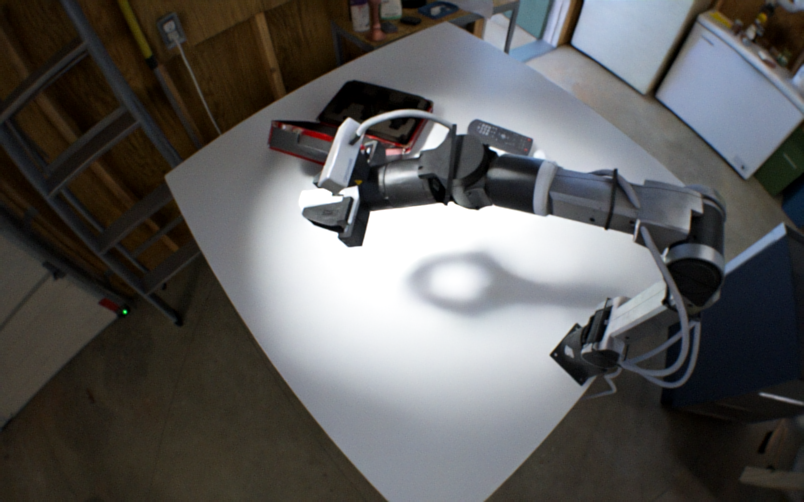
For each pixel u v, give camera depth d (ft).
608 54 7.693
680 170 6.661
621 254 2.418
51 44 1.952
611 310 1.681
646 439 4.269
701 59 5.943
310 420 4.372
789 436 3.977
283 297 2.199
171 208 4.862
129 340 4.637
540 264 2.361
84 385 4.176
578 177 1.073
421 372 2.028
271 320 2.128
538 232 2.472
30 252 2.783
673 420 4.373
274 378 4.593
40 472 3.226
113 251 4.436
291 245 2.365
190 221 2.428
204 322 4.885
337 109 2.792
